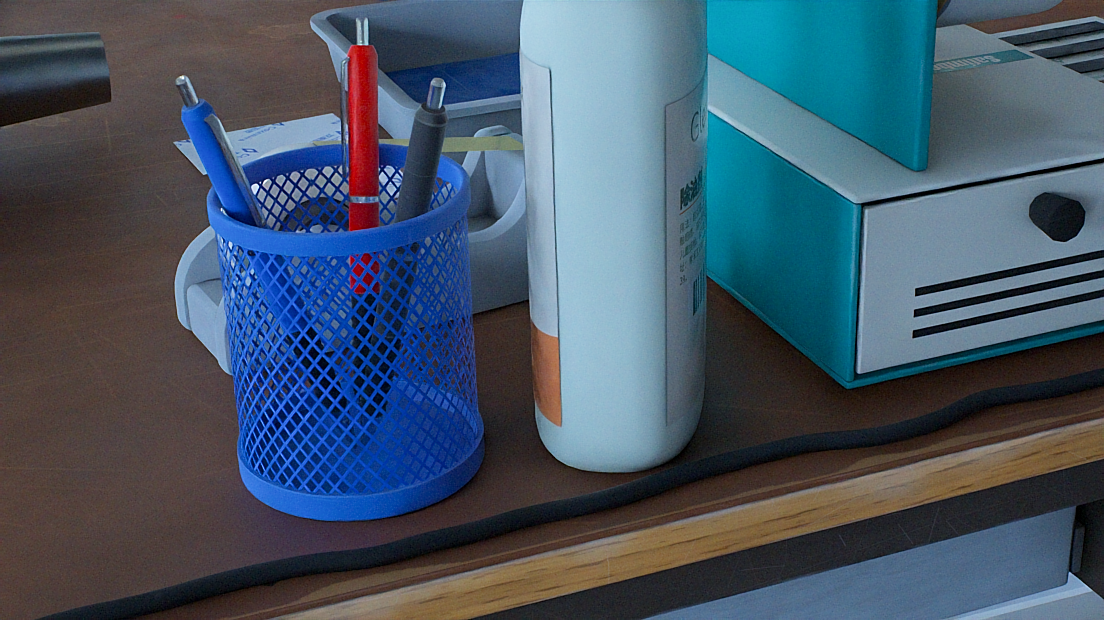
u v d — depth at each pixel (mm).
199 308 656
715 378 630
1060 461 600
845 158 608
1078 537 778
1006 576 770
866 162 604
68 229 783
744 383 625
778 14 662
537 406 579
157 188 828
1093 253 621
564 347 549
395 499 546
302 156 575
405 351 658
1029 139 620
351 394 617
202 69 1004
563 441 565
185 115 513
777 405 609
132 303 707
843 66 623
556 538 536
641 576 590
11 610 509
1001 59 707
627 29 504
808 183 603
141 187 830
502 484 566
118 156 871
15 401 631
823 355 616
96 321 692
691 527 551
